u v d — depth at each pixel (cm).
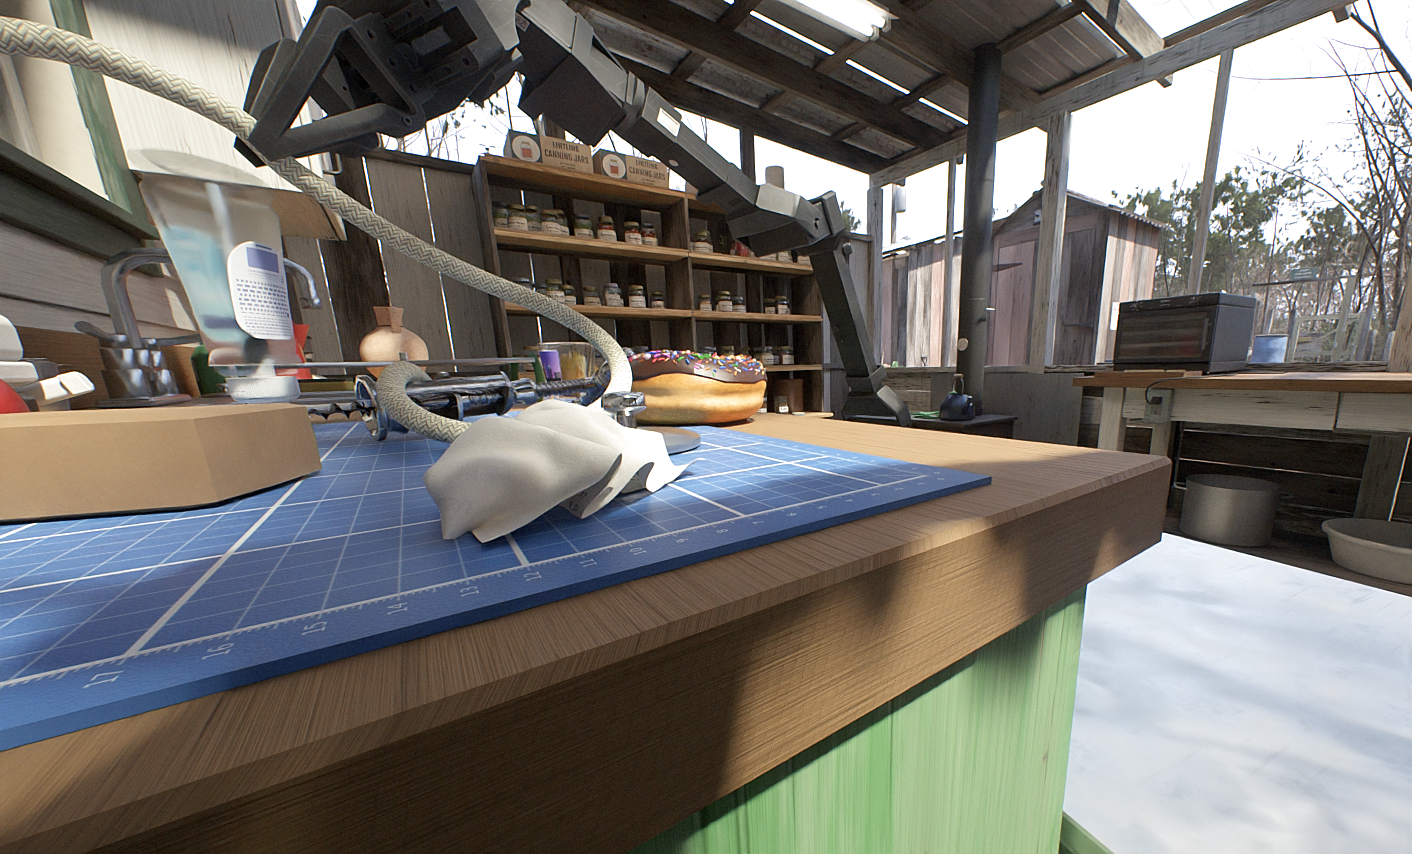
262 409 16.9
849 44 248.8
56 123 93.9
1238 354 202.5
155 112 104.0
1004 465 19.5
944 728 15.5
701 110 288.8
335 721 6.0
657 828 8.4
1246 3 218.9
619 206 271.2
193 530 12.8
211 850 5.2
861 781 13.4
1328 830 23.8
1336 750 28.6
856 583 10.3
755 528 11.9
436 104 31.9
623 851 8.0
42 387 33.7
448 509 11.2
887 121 304.6
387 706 6.2
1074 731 30.5
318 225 144.5
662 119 43.0
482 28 27.1
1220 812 24.9
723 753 8.9
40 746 5.7
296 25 126.4
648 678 7.8
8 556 11.2
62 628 7.9
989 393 314.7
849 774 13.1
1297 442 214.1
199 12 105.3
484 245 226.0
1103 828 24.2
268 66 25.9
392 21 26.4
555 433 12.8
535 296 31.4
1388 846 23.0
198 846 5.1
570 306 233.1
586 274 266.8
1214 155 219.2
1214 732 30.2
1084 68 268.5
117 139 100.5
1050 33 242.0
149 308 104.0
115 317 70.4
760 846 11.6
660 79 273.1
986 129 257.5
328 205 26.8
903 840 15.1
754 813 11.3
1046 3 223.1
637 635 7.8
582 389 38.0
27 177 70.4
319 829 5.7
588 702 7.3
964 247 274.4
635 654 7.6
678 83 279.0
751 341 328.3
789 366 311.5
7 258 67.8
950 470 17.6
